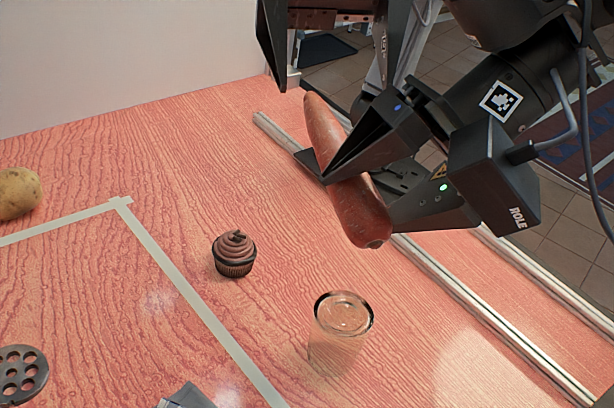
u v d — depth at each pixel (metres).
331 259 0.905
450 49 3.554
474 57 3.516
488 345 0.819
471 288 0.899
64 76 1.018
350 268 0.896
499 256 0.962
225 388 0.713
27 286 0.786
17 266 0.809
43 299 0.774
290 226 0.949
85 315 0.765
